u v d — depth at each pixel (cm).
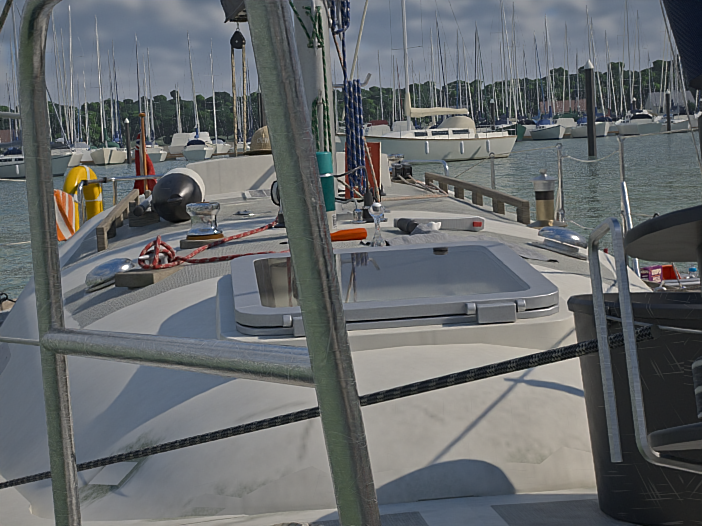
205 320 248.4
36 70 128.1
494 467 185.4
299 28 361.1
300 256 81.4
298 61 79.9
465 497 183.1
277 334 212.5
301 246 81.2
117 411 224.3
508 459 186.4
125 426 216.4
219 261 302.8
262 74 79.3
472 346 210.6
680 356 157.1
